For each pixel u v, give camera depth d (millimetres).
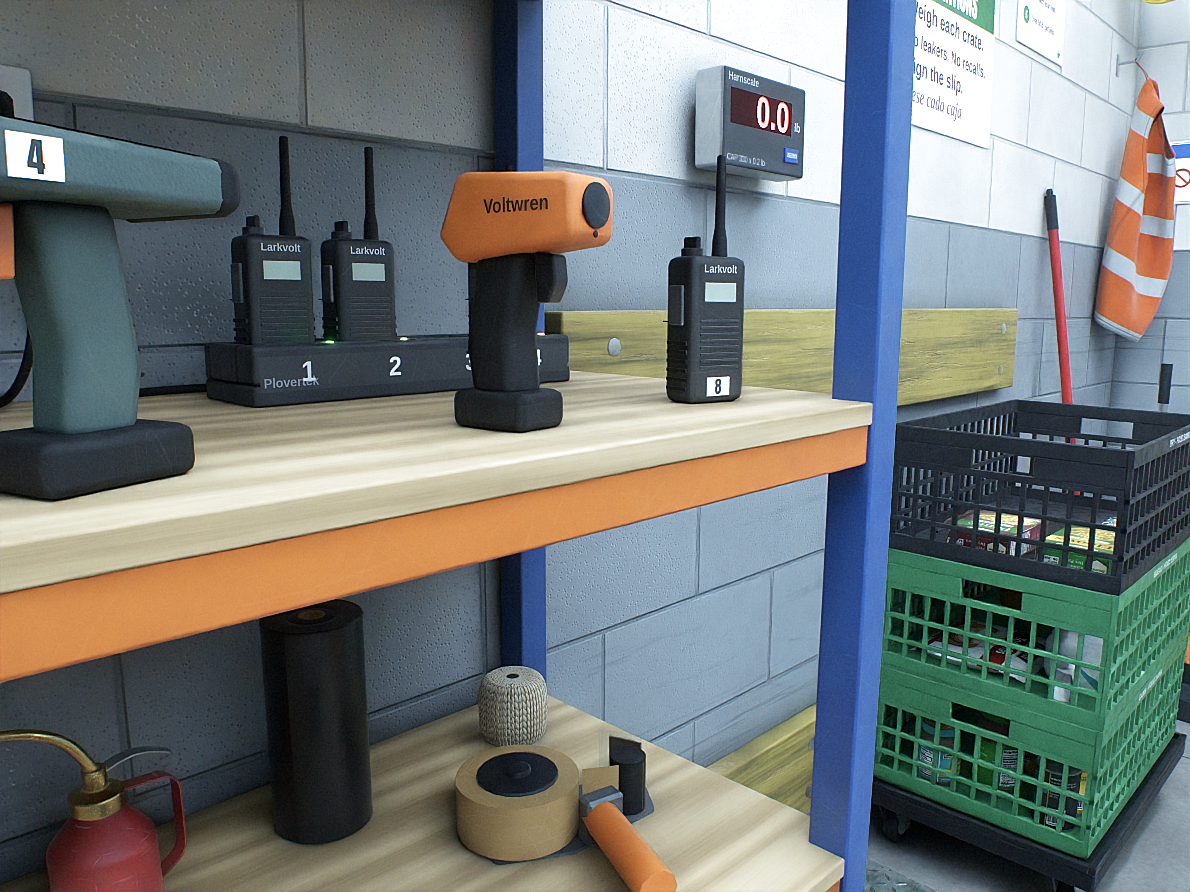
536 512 463
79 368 366
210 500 354
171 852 724
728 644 1440
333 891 720
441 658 1029
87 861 635
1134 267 2487
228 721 852
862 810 775
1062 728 1447
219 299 799
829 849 777
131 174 356
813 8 1399
